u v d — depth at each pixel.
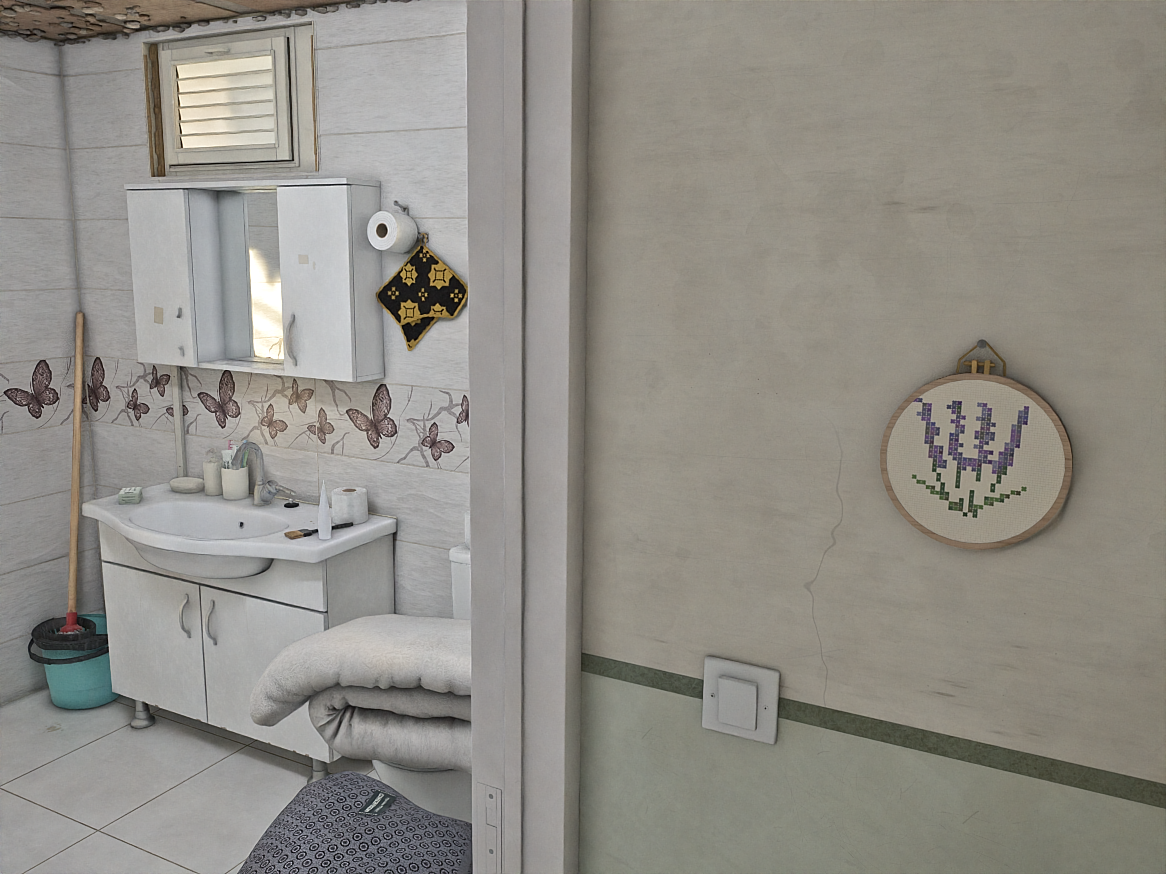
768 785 1.101
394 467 3.074
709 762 1.132
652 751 1.166
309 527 2.988
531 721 1.192
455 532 3.001
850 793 1.057
